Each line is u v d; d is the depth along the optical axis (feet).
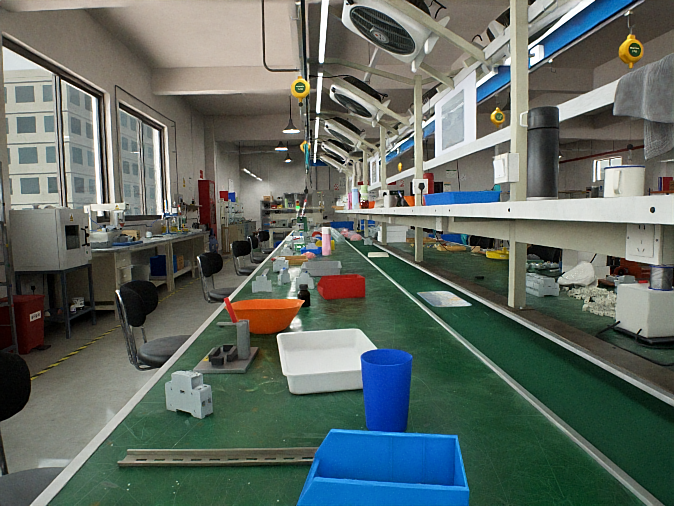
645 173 43.209
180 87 24.799
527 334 3.774
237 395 2.640
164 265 22.128
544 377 2.799
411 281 6.744
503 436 2.082
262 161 55.622
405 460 1.664
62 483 1.738
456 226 6.347
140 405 2.505
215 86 24.892
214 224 36.833
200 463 1.886
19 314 11.112
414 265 8.508
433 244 13.745
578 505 1.557
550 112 3.133
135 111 23.016
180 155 30.311
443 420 2.268
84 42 17.094
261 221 56.348
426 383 2.767
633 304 3.574
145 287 6.761
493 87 9.963
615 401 2.403
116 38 20.078
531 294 5.517
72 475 1.798
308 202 56.410
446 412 2.358
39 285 14.037
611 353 3.088
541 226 3.959
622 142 46.423
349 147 55.989
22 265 12.528
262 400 2.564
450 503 1.307
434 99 7.722
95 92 18.567
